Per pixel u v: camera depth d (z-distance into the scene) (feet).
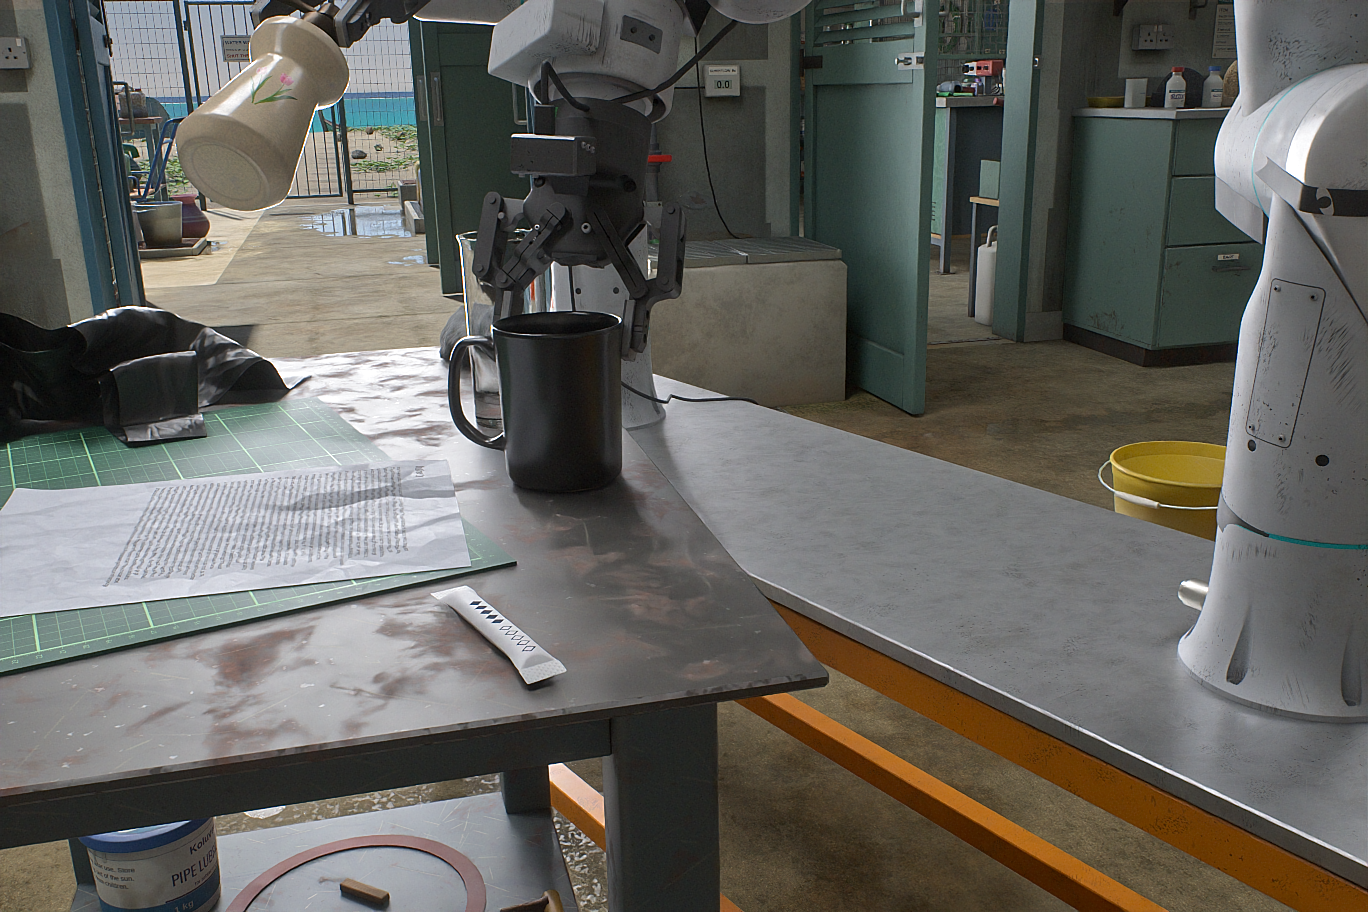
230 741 1.630
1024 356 14.617
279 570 2.186
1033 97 14.527
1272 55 2.708
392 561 2.216
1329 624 2.709
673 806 1.935
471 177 19.438
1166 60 14.853
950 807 4.810
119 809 1.756
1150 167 13.426
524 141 2.421
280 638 1.935
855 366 13.212
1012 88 14.893
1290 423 2.644
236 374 3.397
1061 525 3.947
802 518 4.063
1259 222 2.790
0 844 1.726
